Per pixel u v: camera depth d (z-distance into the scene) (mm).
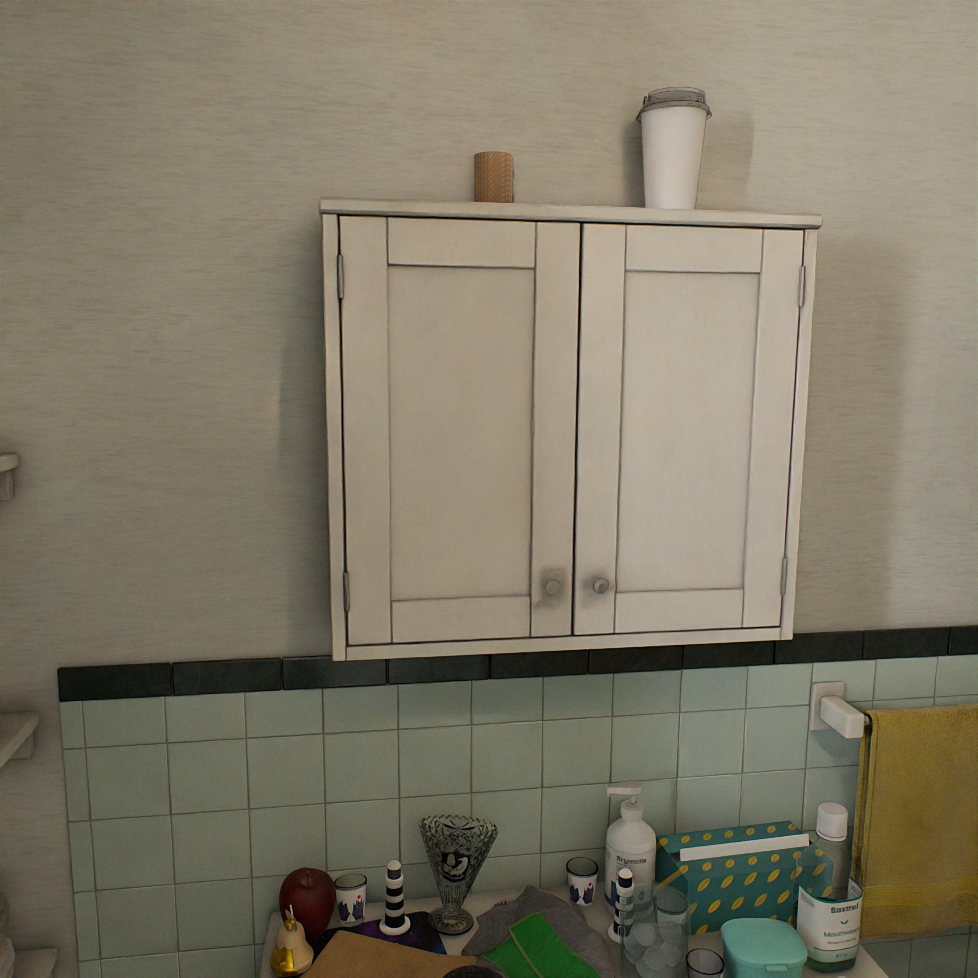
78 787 1208
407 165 1154
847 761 1396
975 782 1346
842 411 1307
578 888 1256
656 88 1189
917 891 1347
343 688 1246
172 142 1105
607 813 1343
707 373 1092
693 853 1246
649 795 1350
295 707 1239
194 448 1168
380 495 1045
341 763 1263
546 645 1109
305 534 1209
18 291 1104
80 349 1126
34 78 1070
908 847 1335
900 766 1314
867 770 1338
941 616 1388
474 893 1329
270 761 1246
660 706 1329
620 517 1103
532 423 1066
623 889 1186
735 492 1123
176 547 1184
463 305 1031
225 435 1171
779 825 1338
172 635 1202
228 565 1199
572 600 1116
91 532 1164
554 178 1187
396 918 1203
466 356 1041
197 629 1206
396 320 1022
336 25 1114
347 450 1031
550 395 1059
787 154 1232
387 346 1020
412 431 1045
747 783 1374
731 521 1128
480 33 1143
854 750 1395
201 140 1110
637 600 1118
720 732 1352
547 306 1041
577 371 1070
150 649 1200
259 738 1239
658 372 1082
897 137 1254
